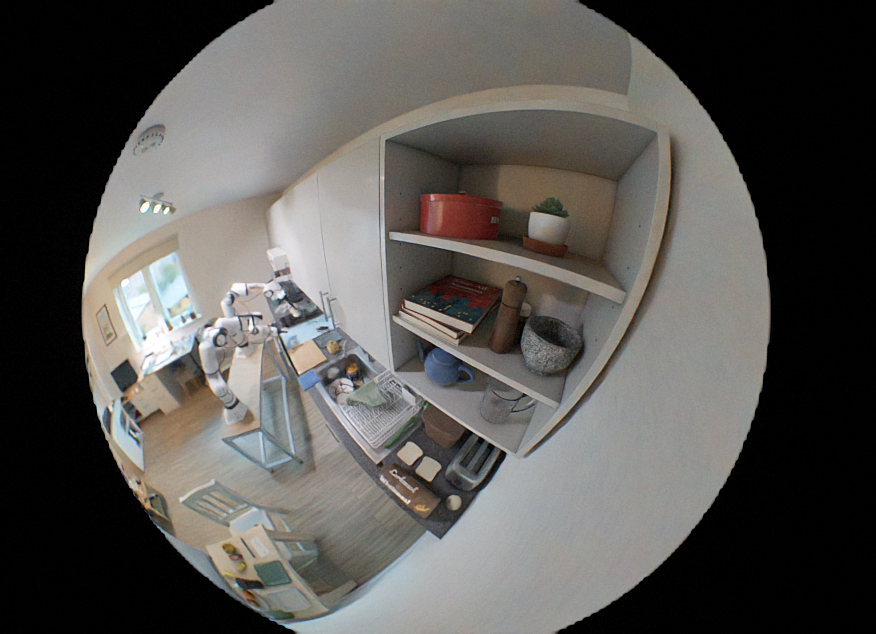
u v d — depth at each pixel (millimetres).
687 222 65
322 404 1026
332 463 1339
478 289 556
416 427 959
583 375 237
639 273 141
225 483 755
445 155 420
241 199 1677
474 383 617
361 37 124
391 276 488
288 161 918
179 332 1391
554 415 287
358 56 190
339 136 717
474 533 273
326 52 145
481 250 296
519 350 423
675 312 88
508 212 489
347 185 449
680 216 76
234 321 925
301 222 820
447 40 151
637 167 133
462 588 90
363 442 853
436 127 249
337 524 860
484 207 335
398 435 890
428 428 856
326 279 794
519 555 97
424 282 606
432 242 355
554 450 259
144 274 747
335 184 488
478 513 387
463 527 383
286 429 1528
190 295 1548
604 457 115
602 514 59
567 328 351
